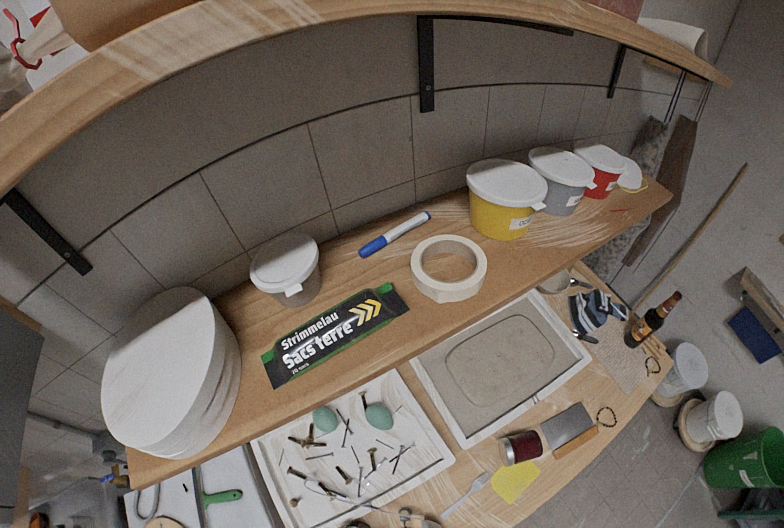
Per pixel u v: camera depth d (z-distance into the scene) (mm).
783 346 764
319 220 424
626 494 1173
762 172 640
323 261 431
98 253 225
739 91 559
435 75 330
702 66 196
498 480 622
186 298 308
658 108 647
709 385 1287
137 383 239
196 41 54
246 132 266
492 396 705
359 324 318
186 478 593
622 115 592
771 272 758
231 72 203
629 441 1346
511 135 486
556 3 97
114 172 189
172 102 186
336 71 267
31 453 265
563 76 418
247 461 652
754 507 785
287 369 292
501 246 437
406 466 634
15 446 107
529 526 1157
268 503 614
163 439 208
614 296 918
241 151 277
